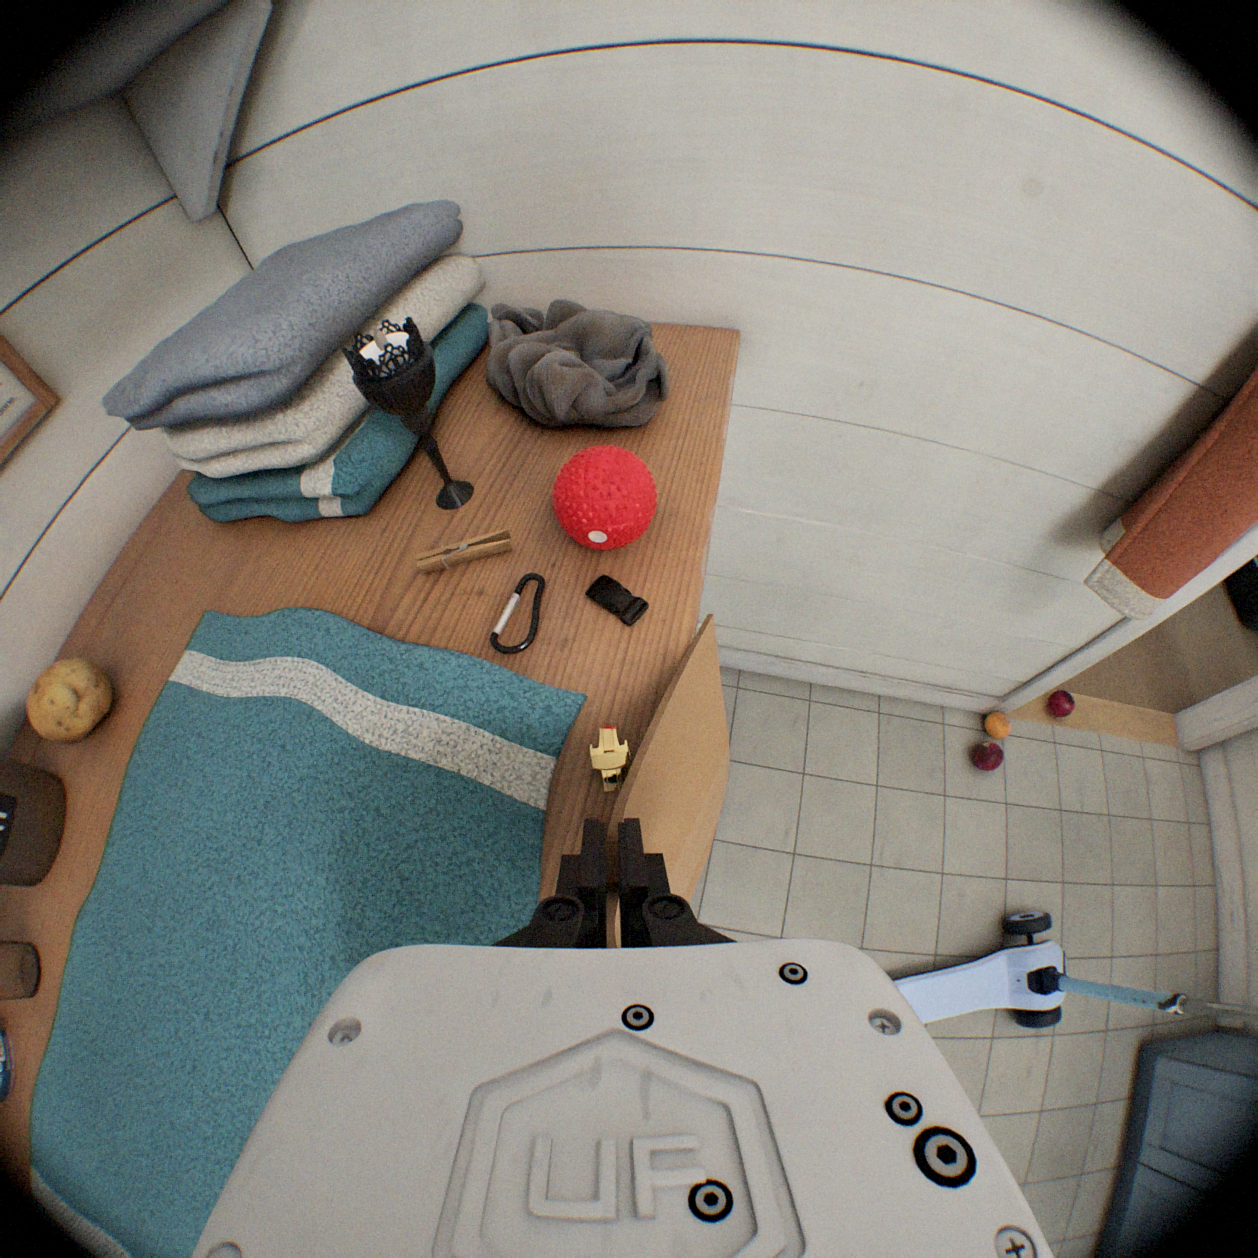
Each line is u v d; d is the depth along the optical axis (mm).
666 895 107
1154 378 306
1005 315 340
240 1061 168
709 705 310
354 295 260
